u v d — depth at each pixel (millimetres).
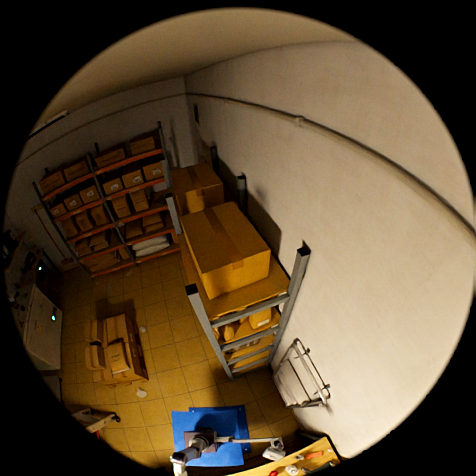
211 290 888
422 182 270
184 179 1349
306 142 578
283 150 719
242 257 847
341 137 420
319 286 764
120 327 2087
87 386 1755
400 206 343
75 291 2836
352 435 634
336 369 749
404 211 336
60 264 3024
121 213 2576
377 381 487
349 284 585
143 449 1300
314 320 867
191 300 672
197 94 1659
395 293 406
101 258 2888
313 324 885
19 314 1514
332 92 388
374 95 285
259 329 1200
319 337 853
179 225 1211
